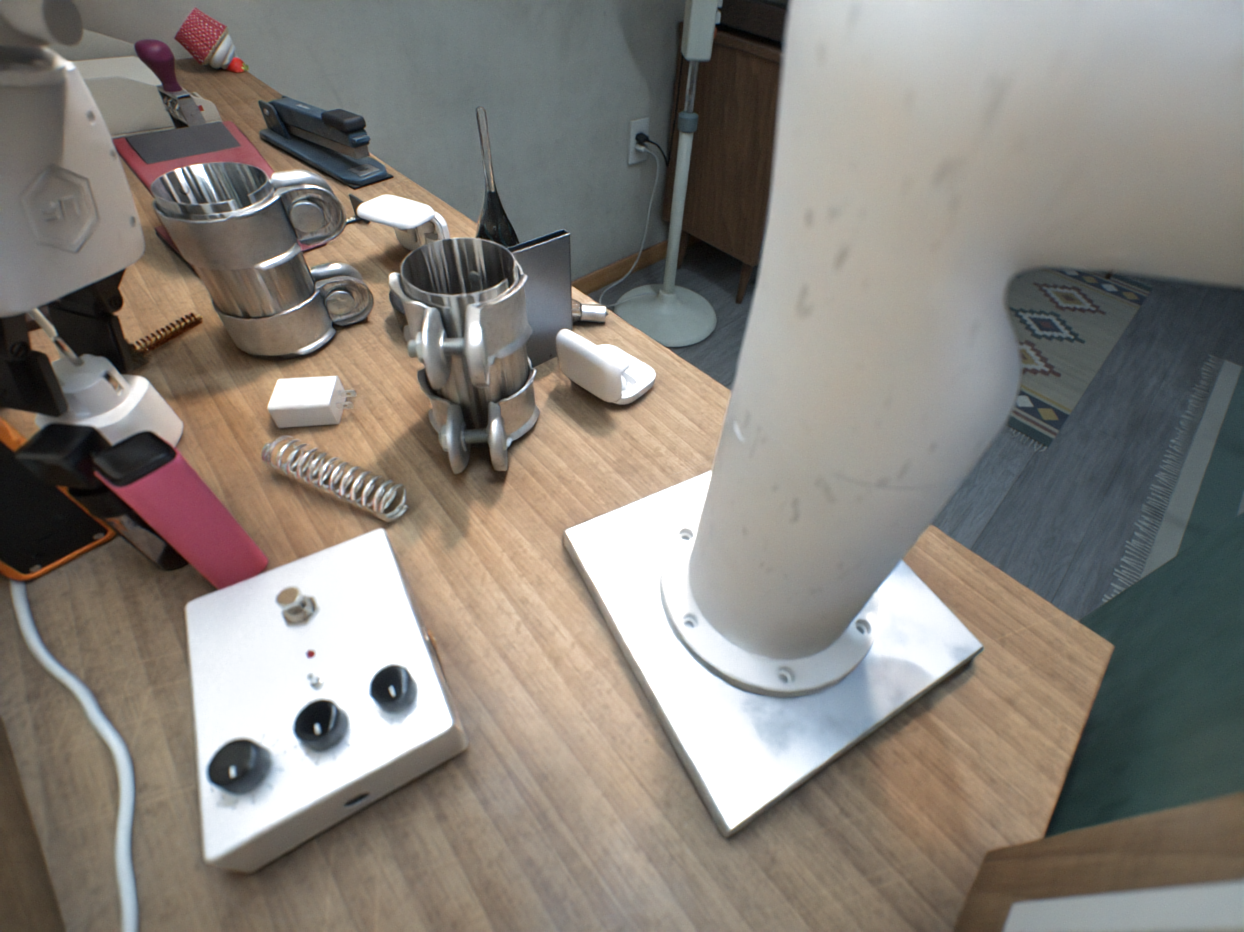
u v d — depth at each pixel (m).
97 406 0.330
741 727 0.275
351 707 0.245
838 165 0.123
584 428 0.422
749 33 1.506
